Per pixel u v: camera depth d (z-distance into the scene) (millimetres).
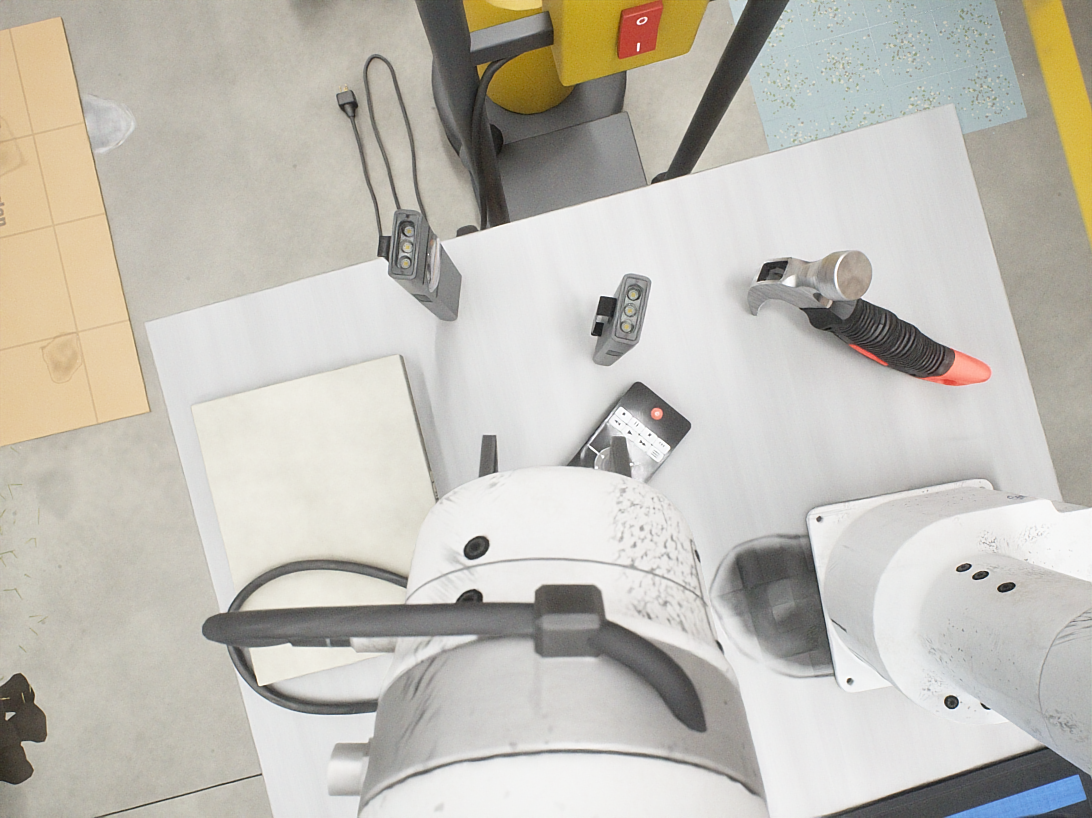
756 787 110
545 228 455
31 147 1264
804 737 451
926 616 360
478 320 455
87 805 1256
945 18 1253
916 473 451
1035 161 1249
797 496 452
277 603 443
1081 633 268
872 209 453
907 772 450
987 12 1252
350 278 456
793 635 451
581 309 455
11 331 1261
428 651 119
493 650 112
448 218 1259
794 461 452
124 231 1265
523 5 833
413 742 107
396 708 116
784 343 453
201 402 457
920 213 453
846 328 405
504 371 455
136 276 1264
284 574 437
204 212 1264
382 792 106
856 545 418
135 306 1264
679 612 137
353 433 443
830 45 1255
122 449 1261
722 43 1257
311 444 444
